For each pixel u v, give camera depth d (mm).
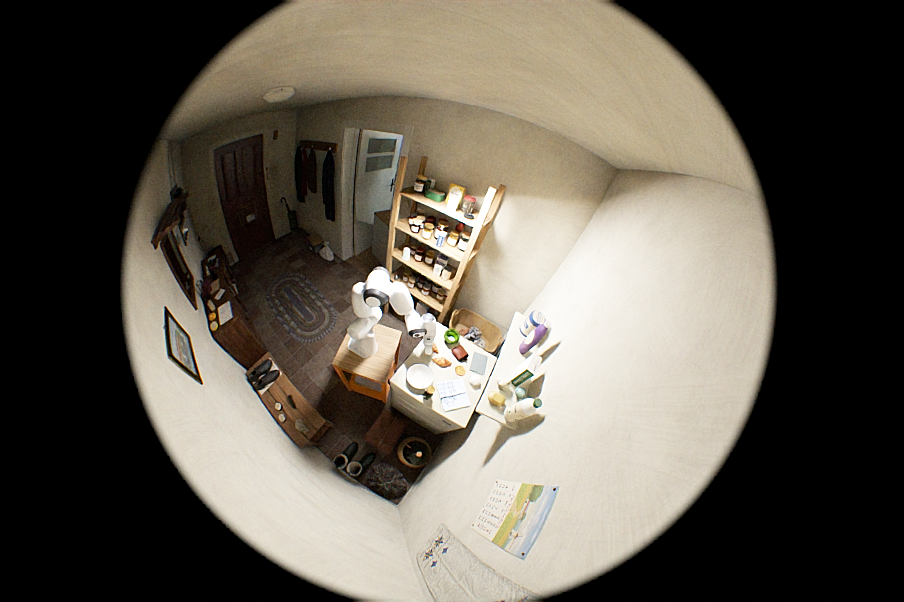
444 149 1341
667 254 309
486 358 1384
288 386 1091
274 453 478
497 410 689
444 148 1336
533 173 1155
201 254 1164
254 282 2015
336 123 1578
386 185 2838
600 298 623
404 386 1093
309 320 1999
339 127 1597
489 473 535
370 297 802
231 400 479
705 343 120
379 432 1288
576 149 913
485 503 382
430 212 1727
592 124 454
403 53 327
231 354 878
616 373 350
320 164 2048
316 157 2012
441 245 1502
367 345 1182
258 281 2057
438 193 1380
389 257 1829
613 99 210
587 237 1054
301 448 839
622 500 86
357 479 1020
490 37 181
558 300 1088
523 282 1654
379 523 485
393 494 1007
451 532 314
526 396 760
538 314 984
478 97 785
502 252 1606
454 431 1413
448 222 1698
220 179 1184
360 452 1227
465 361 1315
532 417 601
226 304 895
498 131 1091
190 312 470
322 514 294
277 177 2153
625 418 235
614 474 153
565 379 570
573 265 1110
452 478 739
